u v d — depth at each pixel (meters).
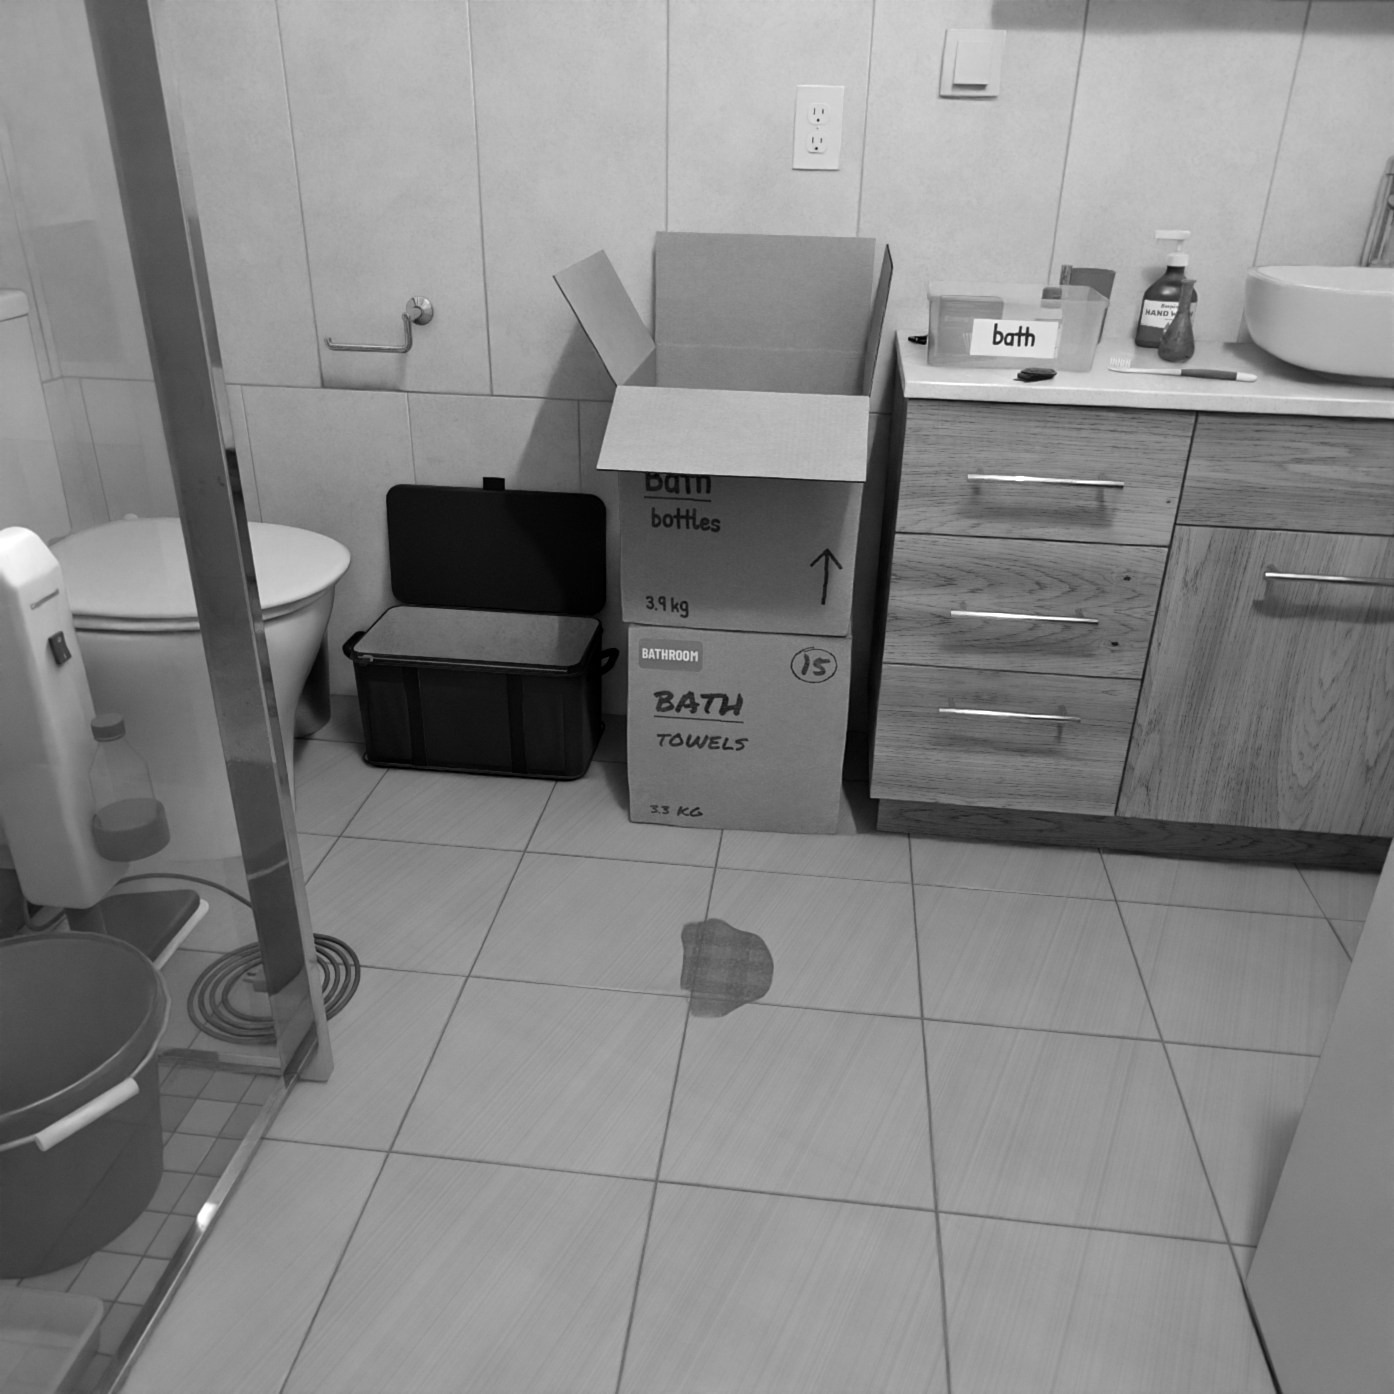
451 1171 1.298
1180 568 1.612
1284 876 1.837
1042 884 1.806
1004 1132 1.363
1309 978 1.619
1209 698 1.690
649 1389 1.081
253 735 1.199
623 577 1.748
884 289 1.617
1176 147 1.749
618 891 1.770
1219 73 1.702
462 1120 1.364
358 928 1.679
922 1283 1.184
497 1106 1.384
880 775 1.808
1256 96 1.709
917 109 1.767
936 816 1.909
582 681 1.988
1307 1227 1.042
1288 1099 1.418
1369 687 1.655
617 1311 1.150
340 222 1.937
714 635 1.775
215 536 1.106
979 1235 1.236
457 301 1.971
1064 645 1.680
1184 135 1.741
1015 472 1.580
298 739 2.175
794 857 1.859
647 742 1.863
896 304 1.892
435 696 1.999
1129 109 1.735
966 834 1.917
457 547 2.129
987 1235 1.237
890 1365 1.106
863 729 2.235
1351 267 1.708
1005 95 1.746
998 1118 1.382
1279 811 1.756
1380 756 1.699
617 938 1.669
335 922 1.690
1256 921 1.733
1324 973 1.629
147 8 0.913
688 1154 1.325
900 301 1.889
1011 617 1.625
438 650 2.205
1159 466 1.555
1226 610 1.630
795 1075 1.438
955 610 1.634
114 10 0.916
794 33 1.742
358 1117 1.365
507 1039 1.484
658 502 1.689
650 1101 1.395
